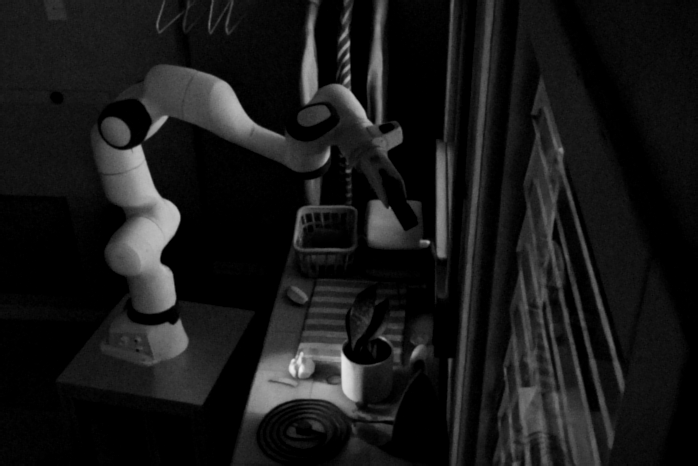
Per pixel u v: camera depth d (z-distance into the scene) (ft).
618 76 1.203
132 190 6.354
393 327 7.168
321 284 7.719
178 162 10.634
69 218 11.171
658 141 0.989
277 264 10.106
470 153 4.623
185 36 9.692
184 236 11.210
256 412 6.344
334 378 6.668
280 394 6.512
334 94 5.873
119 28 9.773
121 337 7.113
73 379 6.915
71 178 10.876
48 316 12.055
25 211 11.166
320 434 6.148
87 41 9.886
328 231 8.206
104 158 6.218
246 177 10.672
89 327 11.974
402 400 5.643
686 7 0.902
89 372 6.989
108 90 10.192
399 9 9.409
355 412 6.342
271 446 6.026
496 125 3.627
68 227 11.247
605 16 1.305
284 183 10.675
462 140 4.718
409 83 9.853
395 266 7.809
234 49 9.799
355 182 10.590
